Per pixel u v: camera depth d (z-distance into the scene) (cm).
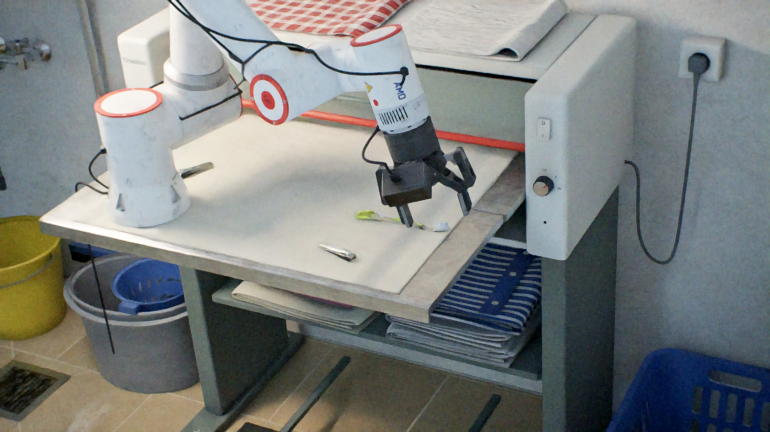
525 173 221.9
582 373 248.4
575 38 226.4
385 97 174.1
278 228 210.6
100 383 313.2
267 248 205.3
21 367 321.8
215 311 282.3
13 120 336.6
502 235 226.1
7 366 322.7
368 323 262.0
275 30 240.6
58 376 317.2
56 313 335.4
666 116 244.6
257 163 232.4
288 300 269.6
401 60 172.8
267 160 233.2
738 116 237.5
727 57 232.7
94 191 227.8
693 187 249.6
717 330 264.0
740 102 235.9
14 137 339.9
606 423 274.6
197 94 213.3
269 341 307.5
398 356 312.8
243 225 212.3
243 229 211.3
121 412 302.3
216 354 286.1
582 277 235.6
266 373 306.9
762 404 259.0
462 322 246.6
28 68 312.1
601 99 220.0
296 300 269.6
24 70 324.7
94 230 215.4
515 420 289.0
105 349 304.4
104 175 233.2
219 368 288.4
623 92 232.3
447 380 304.1
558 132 206.2
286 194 221.0
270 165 231.4
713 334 265.0
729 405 272.4
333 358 315.3
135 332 296.4
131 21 298.5
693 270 259.4
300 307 266.7
